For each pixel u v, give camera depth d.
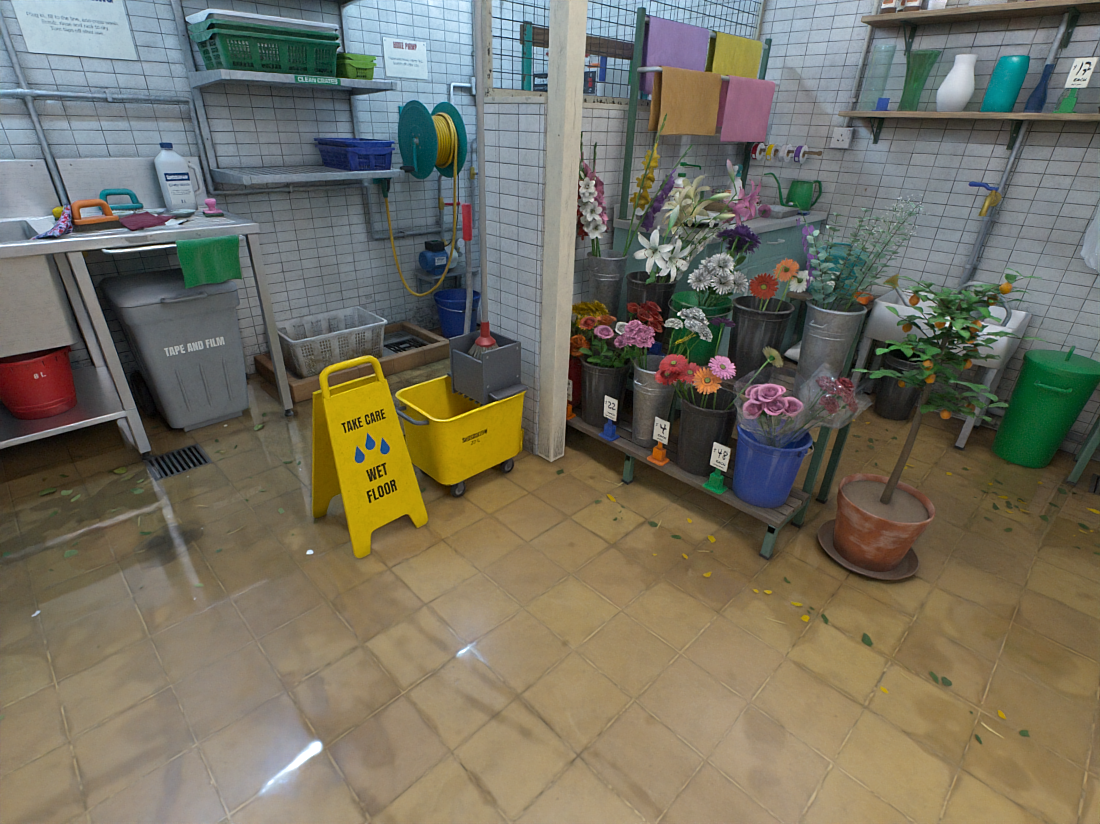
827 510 2.071
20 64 2.036
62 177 2.203
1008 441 2.399
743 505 1.831
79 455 2.256
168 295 2.153
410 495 1.871
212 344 2.350
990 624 1.611
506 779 1.196
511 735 1.281
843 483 1.853
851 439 2.551
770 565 1.802
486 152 1.997
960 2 2.300
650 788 1.188
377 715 1.315
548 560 1.794
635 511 2.033
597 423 2.259
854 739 1.296
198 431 2.450
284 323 2.959
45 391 2.017
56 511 1.935
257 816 1.120
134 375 2.472
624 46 2.332
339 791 1.165
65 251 1.837
